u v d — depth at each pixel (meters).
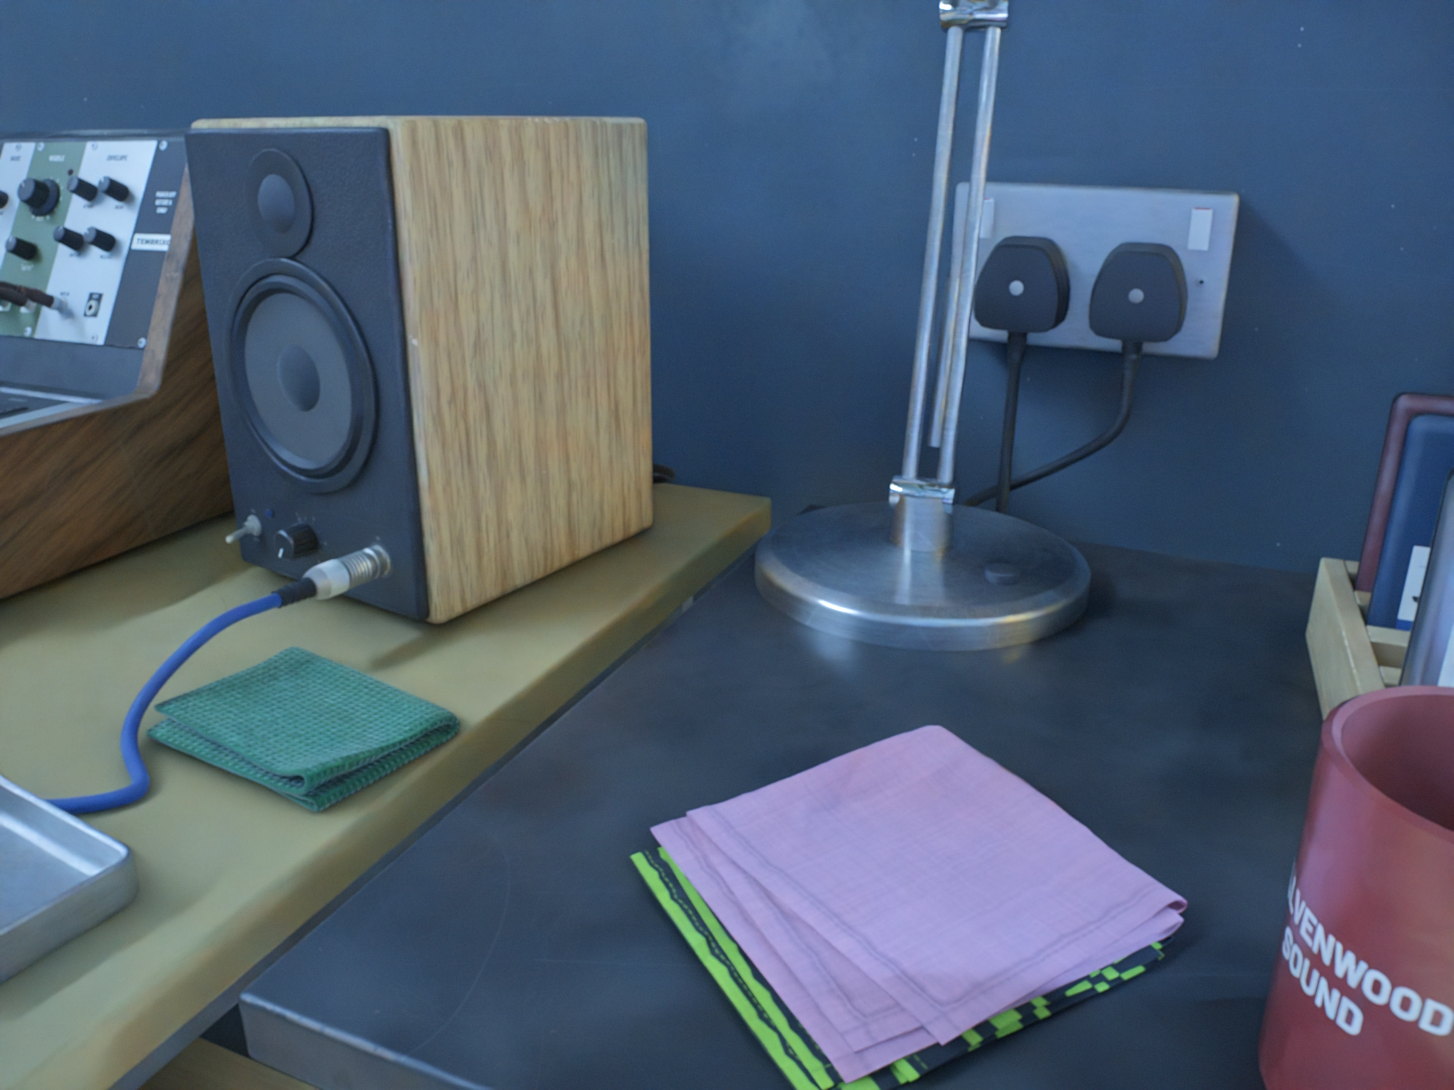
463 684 0.500
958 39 0.537
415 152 0.474
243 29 0.825
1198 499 0.665
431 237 0.491
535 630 0.554
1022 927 0.322
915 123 0.661
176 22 0.848
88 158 0.696
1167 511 0.674
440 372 0.511
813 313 0.723
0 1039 0.300
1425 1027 0.225
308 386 0.529
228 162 0.520
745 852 0.355
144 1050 0.324
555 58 0.736
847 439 0.741
